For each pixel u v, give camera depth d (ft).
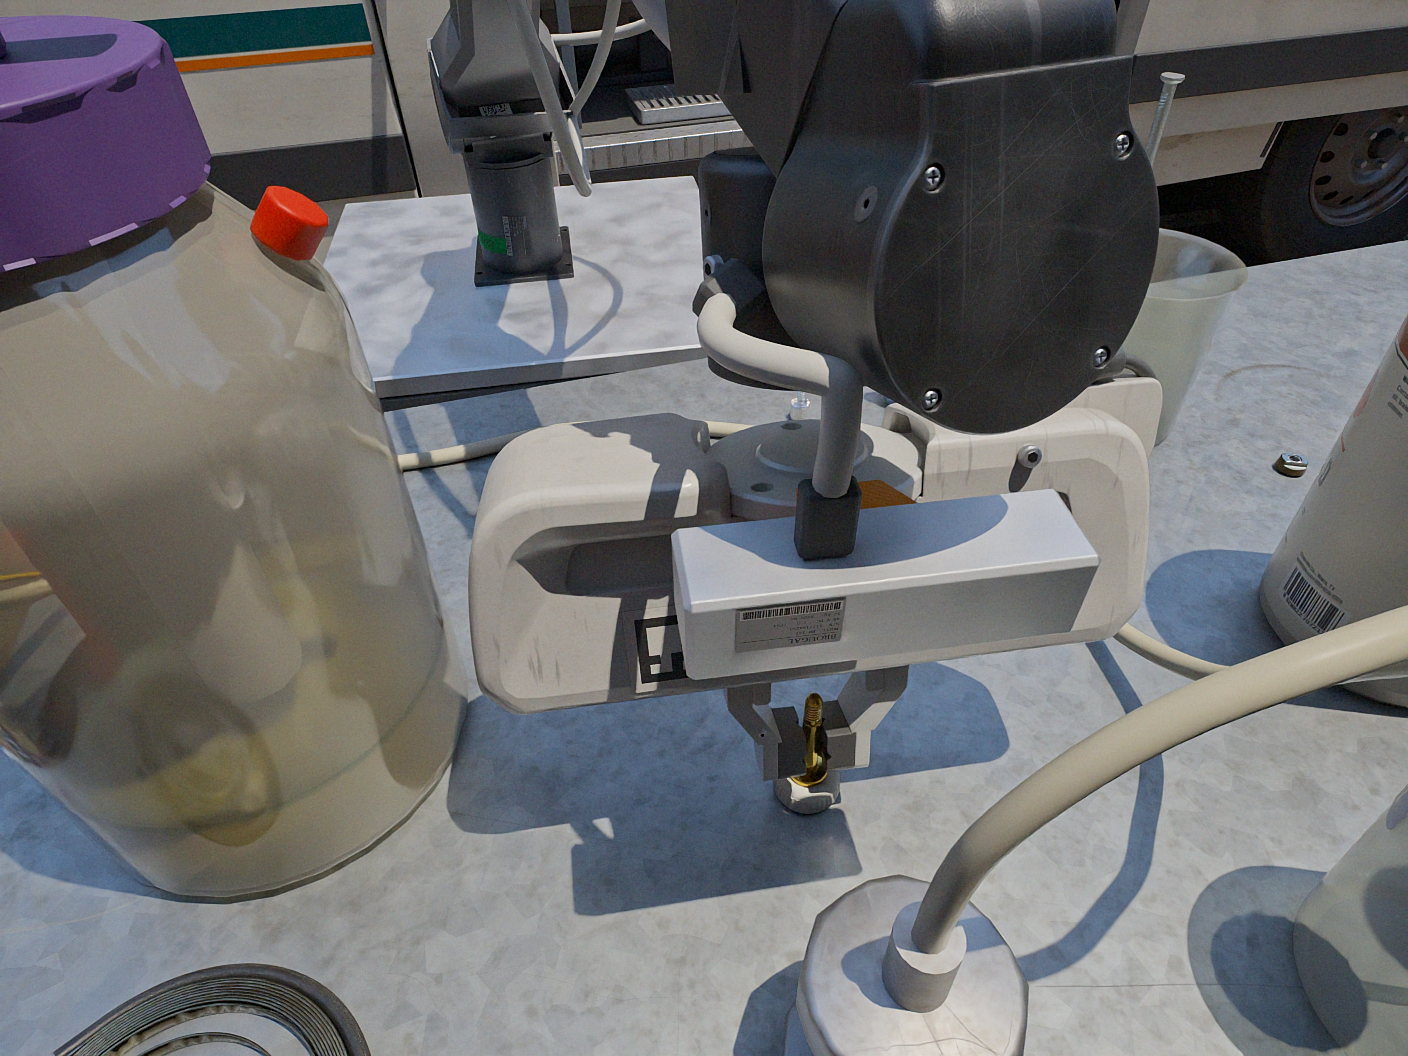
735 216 0.654
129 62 0.590
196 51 4.607
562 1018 0.849
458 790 1.038
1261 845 0.967
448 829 1.001
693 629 0.589
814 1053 0.692
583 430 0.824
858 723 0.925
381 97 4.983
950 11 0.425
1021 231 0.479
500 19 1.753
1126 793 1.018
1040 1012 0.845
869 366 0.511
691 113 5.996
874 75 0.470
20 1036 0.846
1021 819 0.507
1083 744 0.489
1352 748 1.057
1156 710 0.469
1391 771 1.033
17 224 0.554
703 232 0.703
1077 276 0.505
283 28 4.649
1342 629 0.457
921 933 0.612
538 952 0.896
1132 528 0.829
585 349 2.003
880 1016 0.660
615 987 0.869
